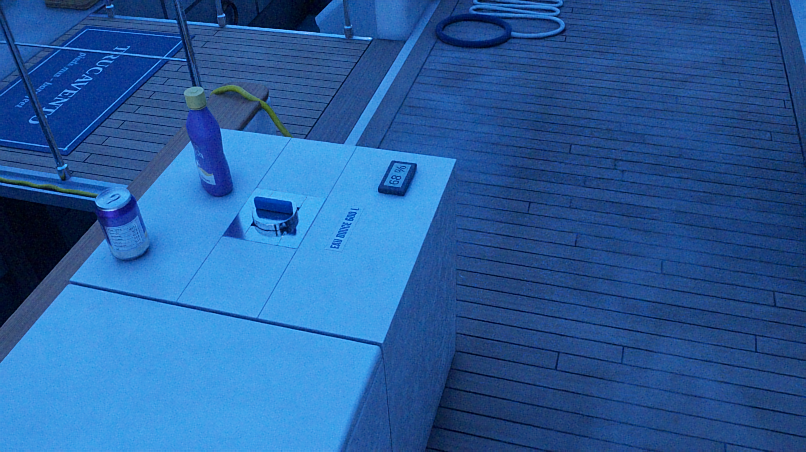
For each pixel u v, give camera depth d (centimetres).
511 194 223.4
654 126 248.1
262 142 149.3
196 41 310.4
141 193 156.4
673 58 282.9
